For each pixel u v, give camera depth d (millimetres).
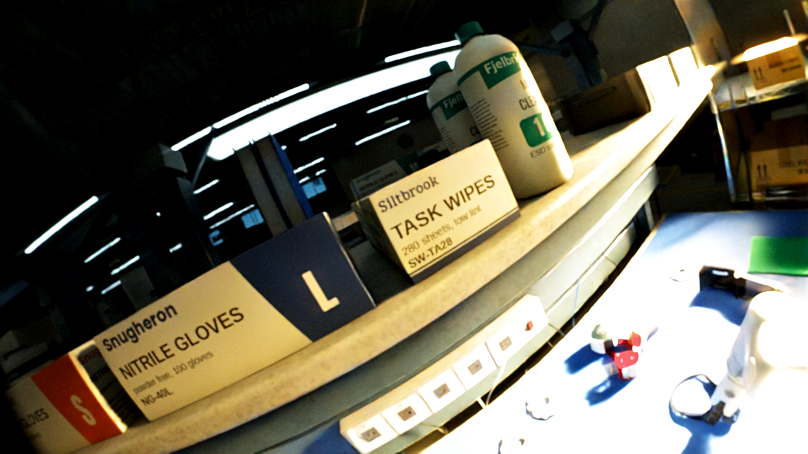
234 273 156
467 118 340
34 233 1967
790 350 123
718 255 586
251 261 161
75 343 259
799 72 366
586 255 724
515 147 265
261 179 599
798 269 328
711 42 905
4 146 1028
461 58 264
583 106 503
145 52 2031
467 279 192
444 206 213
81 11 1025
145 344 122
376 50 5531
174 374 128
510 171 281
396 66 1087
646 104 384
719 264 557
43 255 251
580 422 432
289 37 3555
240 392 133
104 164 2988
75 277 329
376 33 4784
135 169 357
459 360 512
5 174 1222
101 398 98
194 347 138
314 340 172
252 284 160
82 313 313
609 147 313
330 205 14015
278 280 167
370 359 182
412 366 193
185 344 135
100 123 2268
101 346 105
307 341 170
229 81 3727
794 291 305
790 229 427
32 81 1002
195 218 454
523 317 575
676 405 333
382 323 169
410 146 6260
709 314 456
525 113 253
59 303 255
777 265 390
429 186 209
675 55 494
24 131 135
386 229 196
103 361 119
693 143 2686
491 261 200
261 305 161
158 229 394
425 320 178
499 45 246
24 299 1856
